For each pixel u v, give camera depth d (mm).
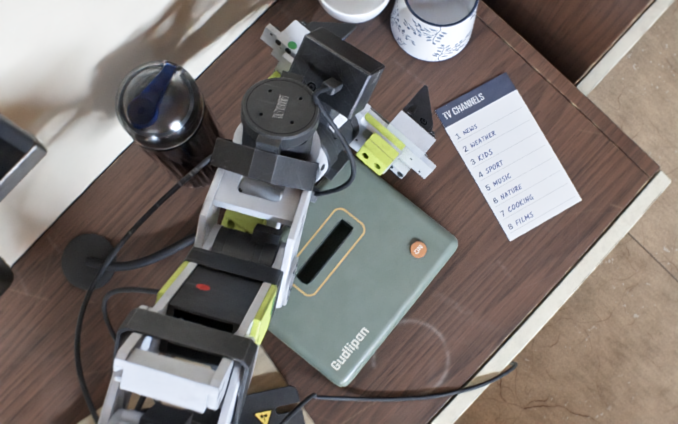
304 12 1013
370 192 939
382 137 846
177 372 533
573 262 977
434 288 973
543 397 1508
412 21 923
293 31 858
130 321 569
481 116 997
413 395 958
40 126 773
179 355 628
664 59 1589
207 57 983
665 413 1505
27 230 937
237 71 1004
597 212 985
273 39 869
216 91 1001
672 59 1589
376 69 764
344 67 759
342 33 894
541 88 1003
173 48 885
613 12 880
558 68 1090
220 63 1005
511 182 987
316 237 932
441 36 931
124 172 988
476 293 972
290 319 921
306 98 735
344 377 914
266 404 935
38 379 957
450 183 988
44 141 803
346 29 902
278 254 747
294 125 719
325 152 816
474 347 965
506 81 1003
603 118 999
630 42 1109
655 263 1539
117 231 979
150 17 786
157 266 974
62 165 882
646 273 1537
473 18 935
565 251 979
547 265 977
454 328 967
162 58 882
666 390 1510
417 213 937
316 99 731
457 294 972
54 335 964
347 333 919
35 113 745
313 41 762
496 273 975
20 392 955
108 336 964
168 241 978
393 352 964
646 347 1520
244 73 1004
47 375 958
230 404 562
